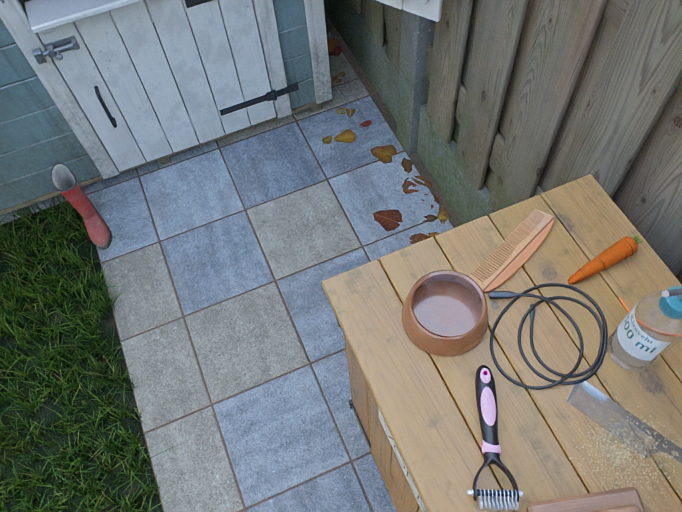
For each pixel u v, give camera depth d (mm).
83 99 1759
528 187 1446
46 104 1747
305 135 2174
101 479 1608
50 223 2040
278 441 1630
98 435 1668
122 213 2041
